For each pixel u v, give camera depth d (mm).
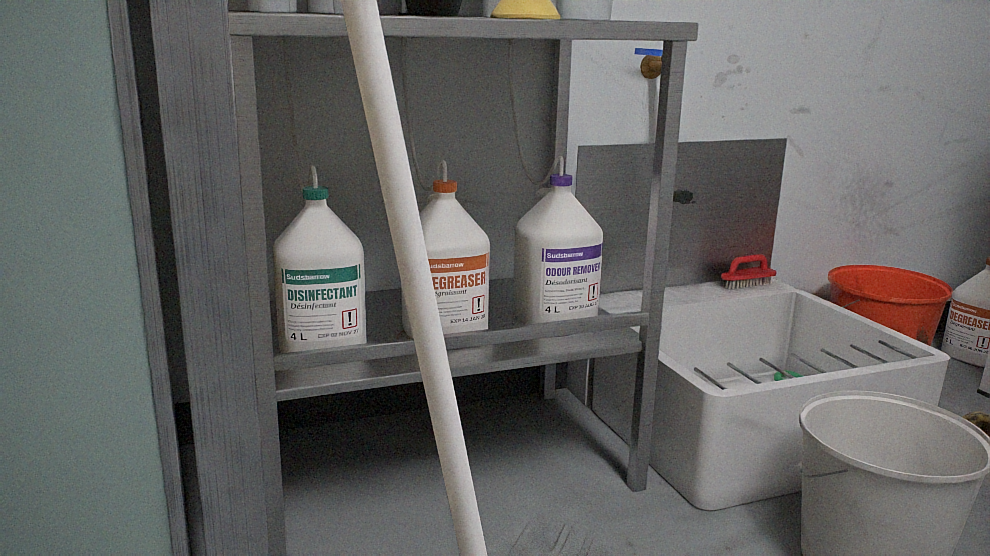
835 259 2303
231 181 400
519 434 1864
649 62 1903
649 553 1459
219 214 403
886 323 2054
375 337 1551
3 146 351
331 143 1706
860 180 2249
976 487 1273
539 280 1564
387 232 1808
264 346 1279
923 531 1273
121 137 367
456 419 700
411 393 1948
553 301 1570
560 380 2090
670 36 1351
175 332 1708
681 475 1626
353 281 1415
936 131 2294
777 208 2169
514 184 1882
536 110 1847
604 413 1915
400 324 1618
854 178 2239
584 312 1603
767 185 2134
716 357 2067
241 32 1118
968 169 2382
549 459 1761
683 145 2006
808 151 2155
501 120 1824
